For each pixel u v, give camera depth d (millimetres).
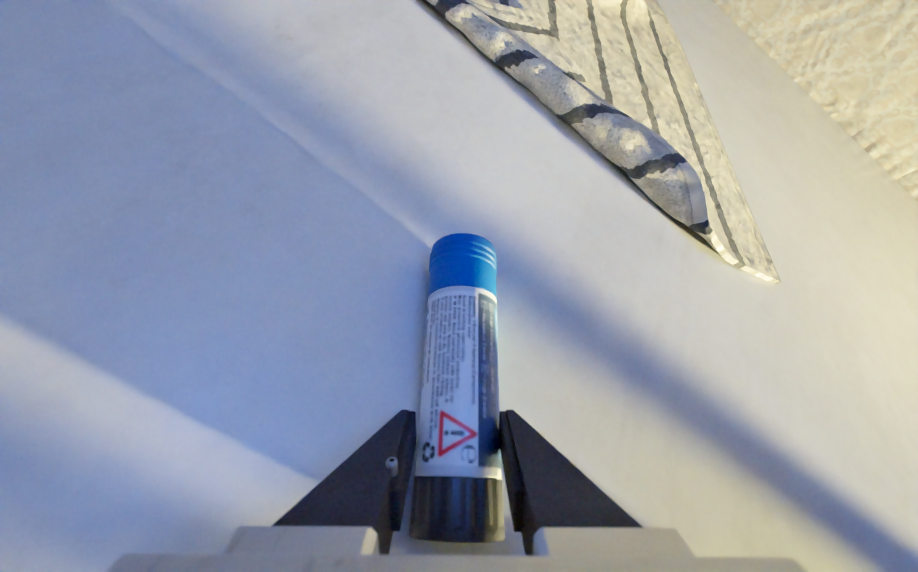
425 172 178
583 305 182
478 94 225
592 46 320
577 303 181
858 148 594
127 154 125
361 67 193
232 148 142
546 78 233
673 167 233
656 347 190
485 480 100
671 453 164
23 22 130
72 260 106
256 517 98
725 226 273
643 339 189
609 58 324
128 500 89
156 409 99
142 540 87
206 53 157
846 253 362
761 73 549
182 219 123
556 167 225
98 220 113
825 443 213
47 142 117
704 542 150
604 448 151
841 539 183
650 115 306
